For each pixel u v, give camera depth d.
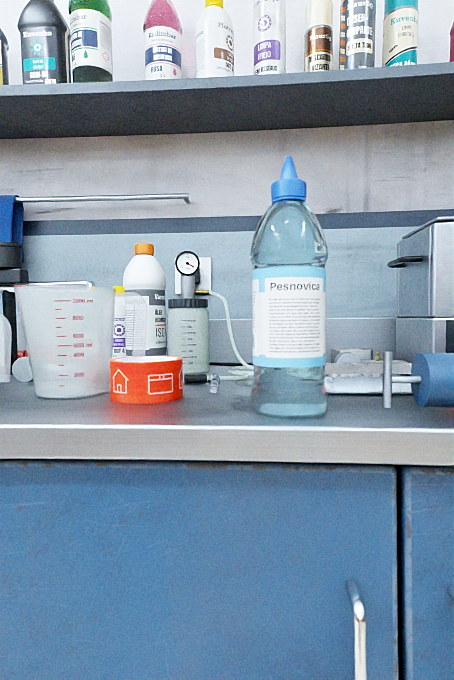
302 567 0.454
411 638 0.448
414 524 0.443
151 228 1.053
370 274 1.019
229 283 1.045
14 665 0.482
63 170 1.063
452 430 0.417
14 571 0.478
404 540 0.448
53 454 0.448
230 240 1.040
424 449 0.419
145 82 0.840
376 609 0.450
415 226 1.006
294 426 0.430
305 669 0.458
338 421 0.448
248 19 1.015
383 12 0.992
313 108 0.915
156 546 0.465
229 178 1.034
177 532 0.462
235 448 0.433
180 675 0.469
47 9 0.917
